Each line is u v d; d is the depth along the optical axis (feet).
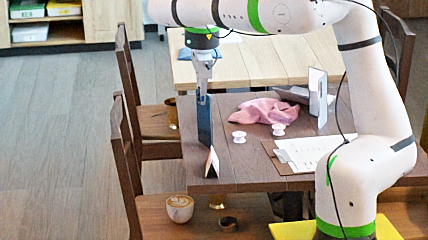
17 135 15.271
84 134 15.101
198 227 9.001
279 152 8.413
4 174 13.878
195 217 9.194
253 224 8.989
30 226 12.279
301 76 10.322
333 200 6.758
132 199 8.529
